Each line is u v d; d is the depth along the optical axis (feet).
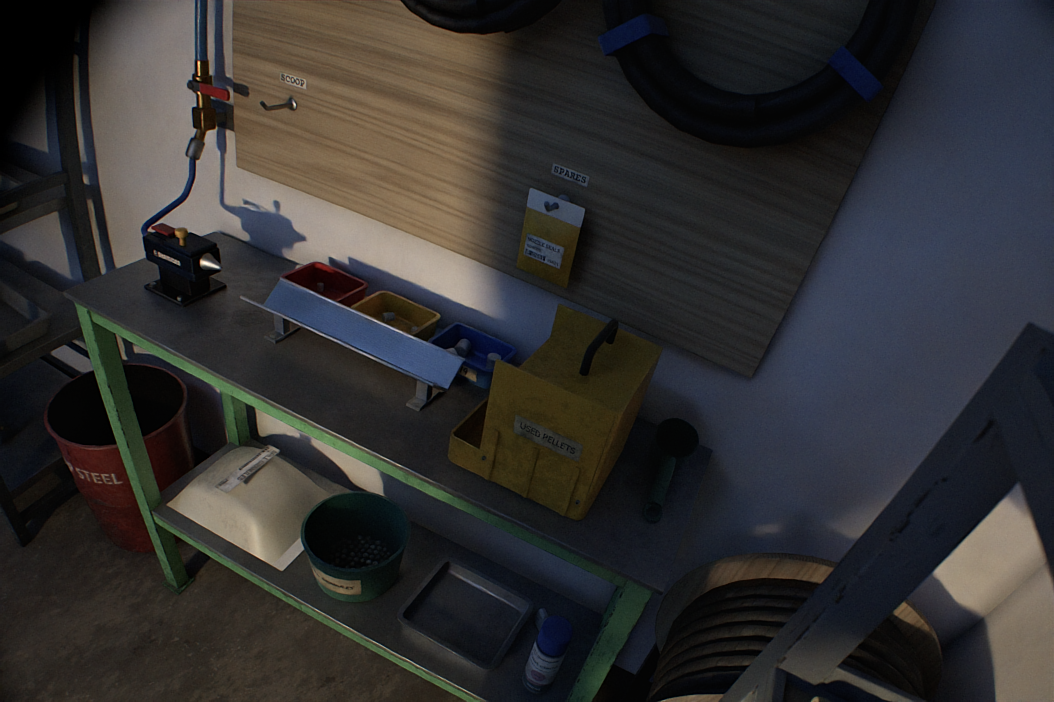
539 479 2.612
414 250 3.390
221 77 3.158
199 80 2.998
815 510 3.424
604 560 2.563
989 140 2.151
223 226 3.799
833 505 3.362
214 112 3.183
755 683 1.642
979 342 2.595
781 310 2.787
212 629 4.575
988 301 2.486
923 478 1.176
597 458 2.426
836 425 3.083
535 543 2.713
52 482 5.066
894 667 2.883
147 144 3.628
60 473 5.165
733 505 3.613
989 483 1.067
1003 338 2.545
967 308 2.536
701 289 2.867
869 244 2.545
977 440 1.033
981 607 3.381
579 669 4.114
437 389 3.140
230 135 3.369
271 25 2.815
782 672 1.543
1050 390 0.879
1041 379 0.904
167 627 4.466
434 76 2.716
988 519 3.058
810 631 1.442
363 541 4.359
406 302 3.448
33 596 4.248
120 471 4.168
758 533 3.666
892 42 1.823
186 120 3.412
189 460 4.771
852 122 2.250
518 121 2.712
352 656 4.765
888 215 2.450
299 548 4.221
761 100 2.121
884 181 2.382
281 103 3.062
